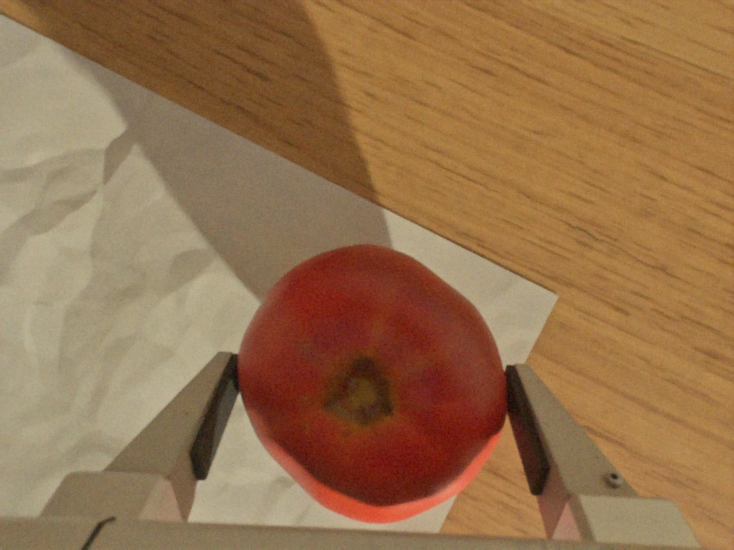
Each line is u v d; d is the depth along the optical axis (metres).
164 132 0.155
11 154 0.158
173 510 0.081
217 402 0.101
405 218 0.149
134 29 0.158
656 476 0.140
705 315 0.141
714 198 0.143
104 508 0.074
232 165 0.153
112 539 0.055
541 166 0.147
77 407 0.153
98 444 0.152
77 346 0.154
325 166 0.151
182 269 0.153
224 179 0.153
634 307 0.143
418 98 0.150
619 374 0.142
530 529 0.142
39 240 0.156
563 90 0.147
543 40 0.148
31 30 0.160
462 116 0.149
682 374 0.141
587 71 0.147
